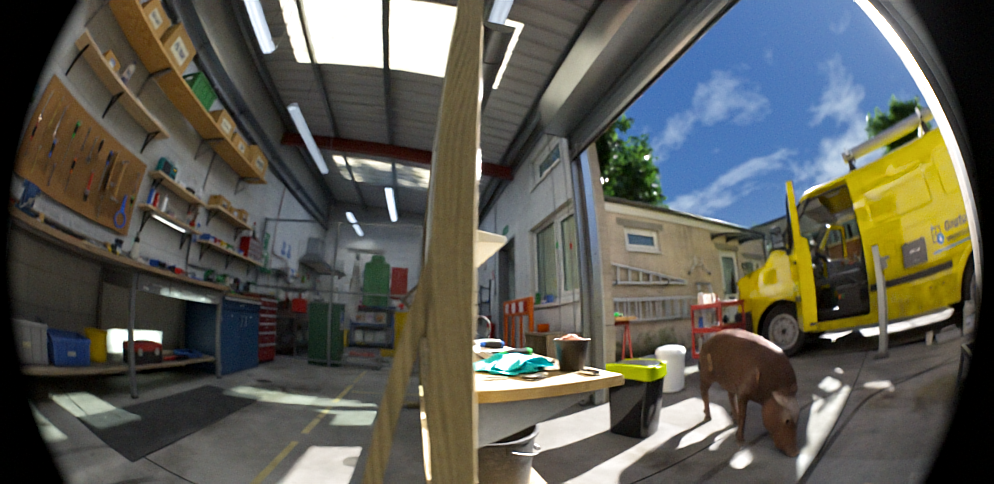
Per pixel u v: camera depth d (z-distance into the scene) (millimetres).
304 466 911
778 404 755
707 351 1420
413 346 403
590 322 2332
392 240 7175
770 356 903
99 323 644
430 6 2085
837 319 1619
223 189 2463
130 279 867
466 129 494
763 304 2657
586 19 2079
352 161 5118
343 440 1295
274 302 3264
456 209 455
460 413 385
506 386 500
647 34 1414
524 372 620
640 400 1378
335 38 2362
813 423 739
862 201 1322
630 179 8996
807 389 1174
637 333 4323
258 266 3408
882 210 1058
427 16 2220
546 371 645
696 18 1059
